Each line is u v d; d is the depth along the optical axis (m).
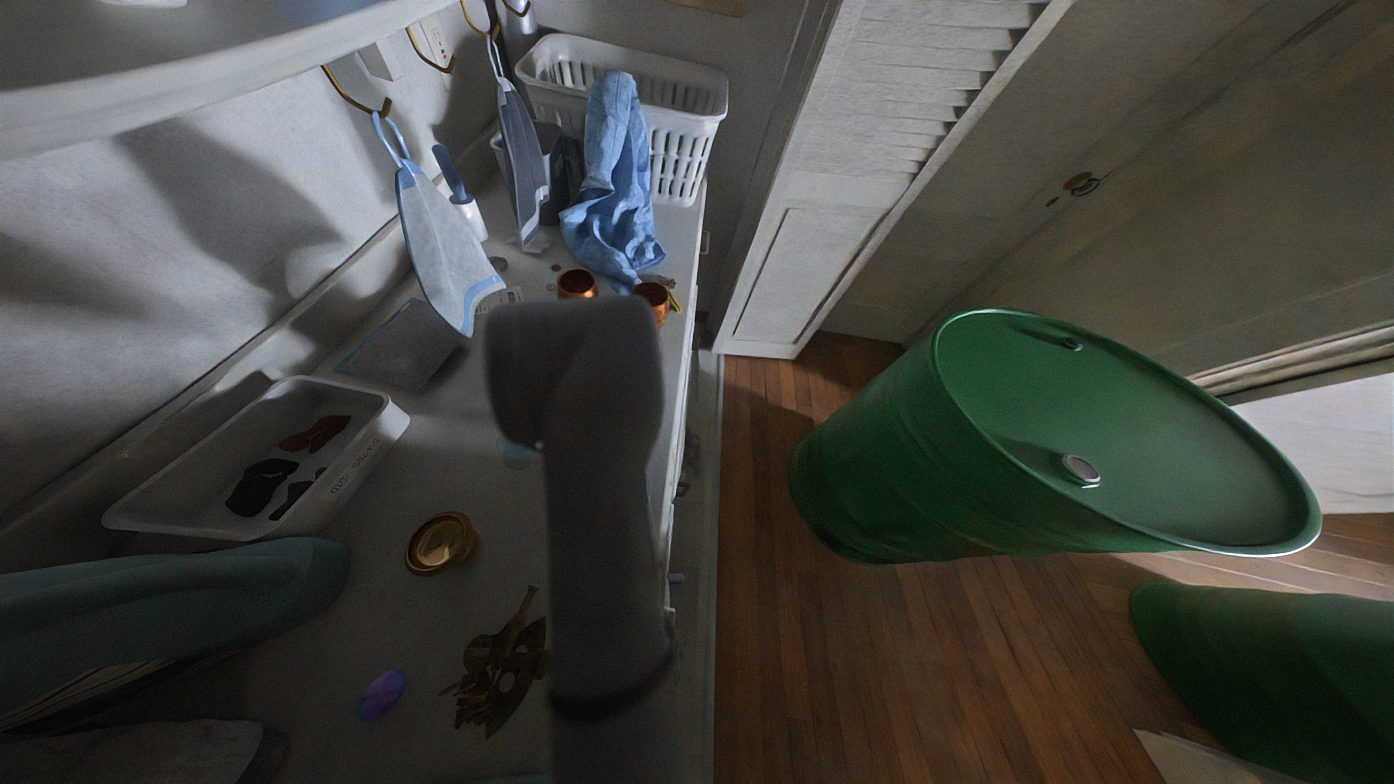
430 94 0.832
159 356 0.494
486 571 0.502
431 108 0.839
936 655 1.281
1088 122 1.239
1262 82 1.157
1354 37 1.105
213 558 0.352
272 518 0.502
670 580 0.854
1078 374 0.898
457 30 0.899
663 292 0.758
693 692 1.135
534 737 0.424
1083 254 1.556
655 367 0.137
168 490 0.481
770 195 1.166
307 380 0.557
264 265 0.571
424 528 0.468
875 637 1.281
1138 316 1.370
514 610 0.482
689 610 1.247
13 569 0.439
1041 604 1.425
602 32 1.071
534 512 0.551
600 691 0.103
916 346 0.997
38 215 0.418
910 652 1.273
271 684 0.434
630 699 0.101
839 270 1.436
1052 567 1.508
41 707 0.343
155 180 0.473
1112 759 1.225
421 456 0.580
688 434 1.605
